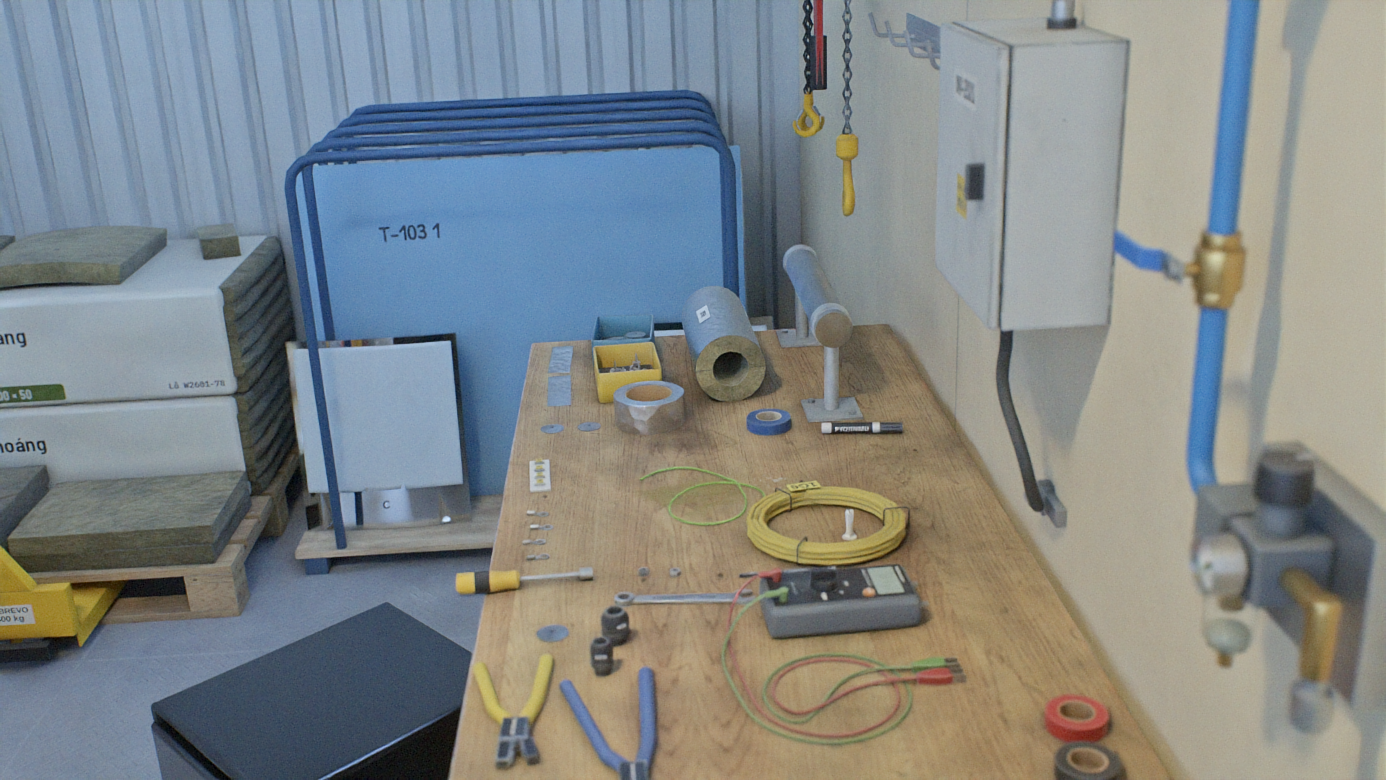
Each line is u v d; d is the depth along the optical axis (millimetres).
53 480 3638
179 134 3949
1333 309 986
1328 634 898
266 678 2078
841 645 1545
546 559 1772
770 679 1484
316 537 3633
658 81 3972
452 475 3648
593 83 3984
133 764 2815
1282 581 941
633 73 3977
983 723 1392
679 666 1516
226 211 4055
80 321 3498
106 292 3498
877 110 2758
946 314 2237
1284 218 1052
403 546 3562
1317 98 992
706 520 1863
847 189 2635
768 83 4013
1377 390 932
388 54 3903
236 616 3381
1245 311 1129
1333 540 945
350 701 2010
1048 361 1687
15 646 3149
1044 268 1429
